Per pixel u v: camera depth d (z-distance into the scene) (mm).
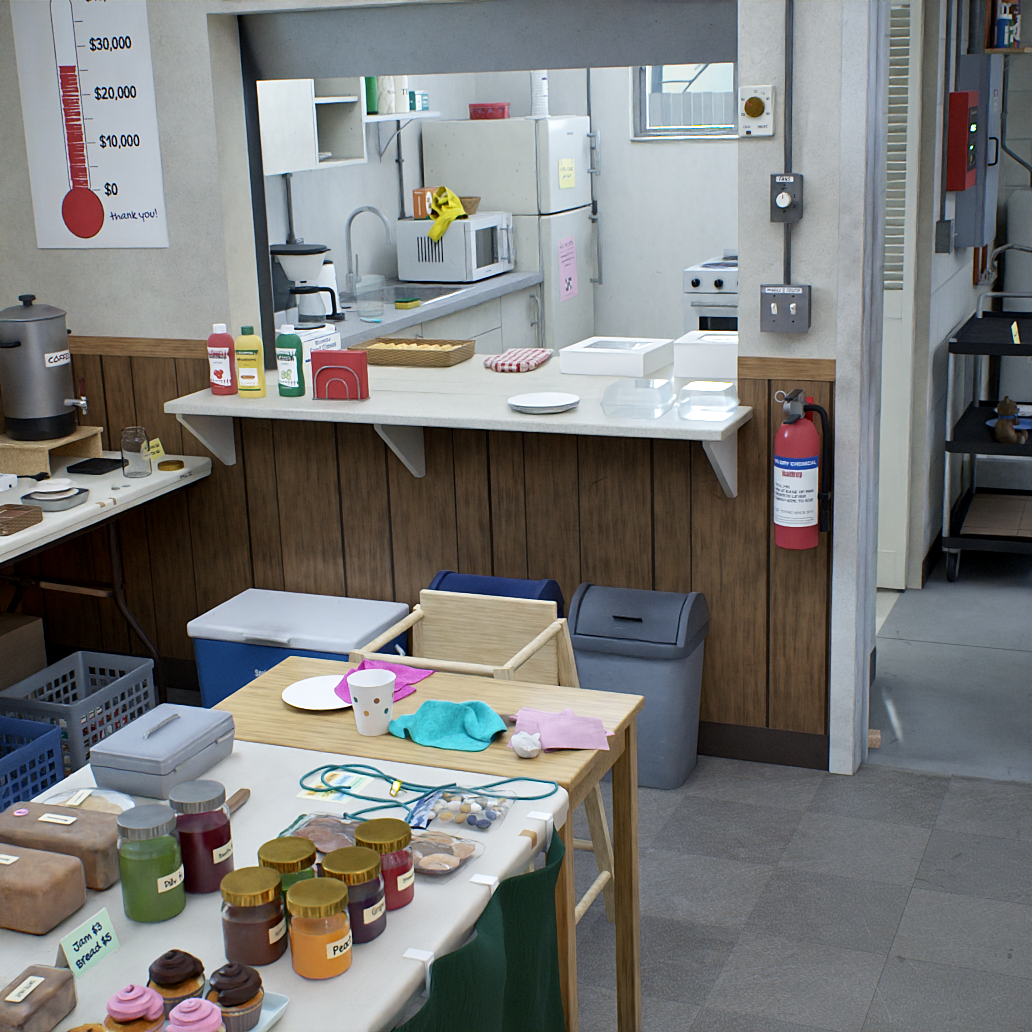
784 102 3807
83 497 4157
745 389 4018
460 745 2608
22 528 3925
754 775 4183
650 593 4094
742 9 3789
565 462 4254
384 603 4527
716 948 3363
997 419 5851
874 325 3939
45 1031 1805
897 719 4508
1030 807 3947
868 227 3827
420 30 4307
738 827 3898
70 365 4555
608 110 7765
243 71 4567
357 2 4150
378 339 4999
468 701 2680
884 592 5600
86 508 4118
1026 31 6977
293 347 4319
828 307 3890
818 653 4121
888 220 5281
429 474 4417
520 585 4208
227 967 1798
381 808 2347
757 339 3976
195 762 2456
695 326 7231
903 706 4598
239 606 4547
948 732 4408
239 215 4540
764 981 3235
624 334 8022
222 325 4380
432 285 6984
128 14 4411
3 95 4633
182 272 4556
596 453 4214
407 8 4286
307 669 2980
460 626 3336
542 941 2228
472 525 4407
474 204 7166
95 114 4530
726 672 4231
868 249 3846
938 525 5917
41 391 4467
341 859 1983
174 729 2478
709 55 4061
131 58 4441
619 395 4219
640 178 7790
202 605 4822
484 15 4220
